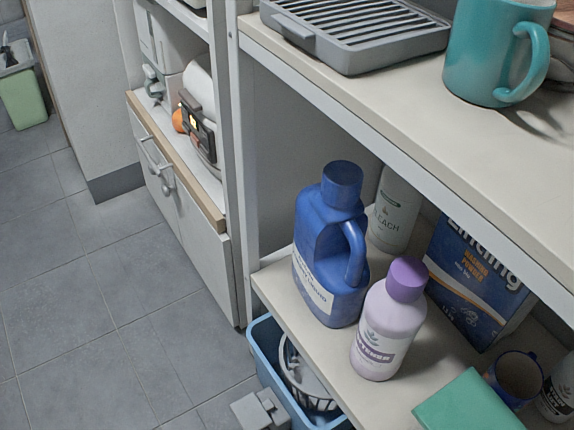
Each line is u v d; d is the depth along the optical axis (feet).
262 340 3.182
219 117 2.211
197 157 3.228
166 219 4.468
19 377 3.370
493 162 1.003
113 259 4.295
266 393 3.079
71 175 5.163
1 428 3.044
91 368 3.484
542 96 1.241
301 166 2.804
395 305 1.827
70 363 3.502
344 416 2.545
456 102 1.184
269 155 2.577
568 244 0.827
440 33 1.332
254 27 1.502
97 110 4.122
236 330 3.793
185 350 3.645
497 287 2.064
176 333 3.754
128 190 4.955
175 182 3.398
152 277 4.159
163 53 3.125
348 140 2.903
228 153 2.388
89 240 4.457
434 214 3.072
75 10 3.396
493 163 1.001
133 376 3.458
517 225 0.872
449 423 1.810
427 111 1.145
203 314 3.896
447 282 2.416
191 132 2.944
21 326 3.715
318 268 2.247
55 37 3.443
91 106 4.058
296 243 2.426
